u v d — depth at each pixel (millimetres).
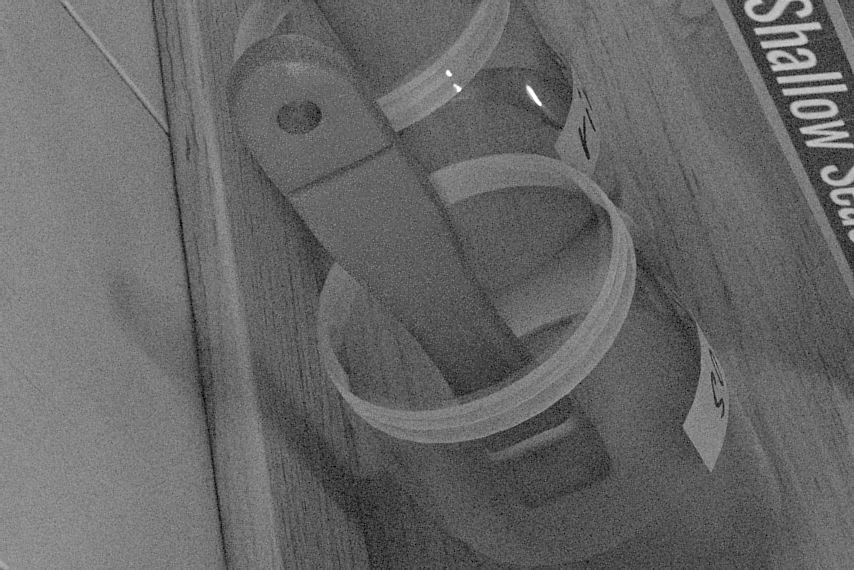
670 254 674
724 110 703
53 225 553
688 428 538
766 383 631
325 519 614
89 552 487
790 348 636
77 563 479
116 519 511
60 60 613
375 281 489
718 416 554
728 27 494
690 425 539
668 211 685
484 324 510
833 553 589
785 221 666
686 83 717
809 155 528
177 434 575
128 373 560
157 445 558
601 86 730
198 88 688
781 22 489
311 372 665
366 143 458
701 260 668
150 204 636
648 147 705
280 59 439
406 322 503
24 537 458
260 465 583
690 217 680
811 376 627
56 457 492
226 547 569
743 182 681
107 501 510
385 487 657
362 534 644
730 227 672
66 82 610
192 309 632
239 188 674
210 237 644
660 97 717
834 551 589
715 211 678
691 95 713
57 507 481
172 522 545
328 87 444
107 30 666
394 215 476
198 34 707
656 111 714
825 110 513
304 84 442
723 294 657
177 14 716
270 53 440
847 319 635
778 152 684
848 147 523
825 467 606
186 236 648
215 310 624
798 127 520
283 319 660
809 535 595
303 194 466
